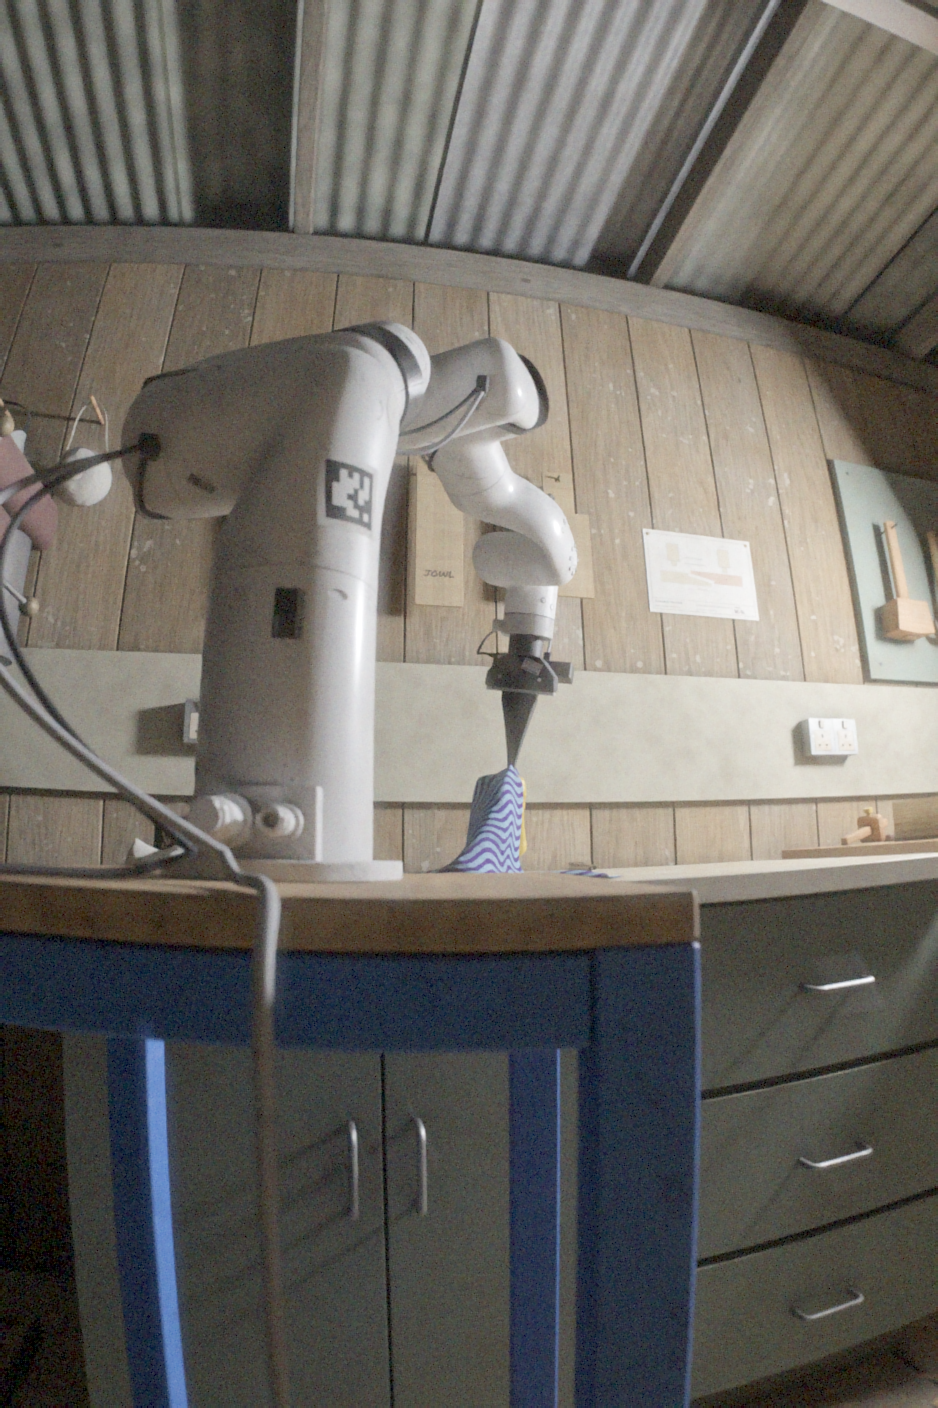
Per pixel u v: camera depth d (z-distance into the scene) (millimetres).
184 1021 202
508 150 1668
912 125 1480
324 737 349
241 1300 647
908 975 907
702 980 845
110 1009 201
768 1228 784
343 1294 671
